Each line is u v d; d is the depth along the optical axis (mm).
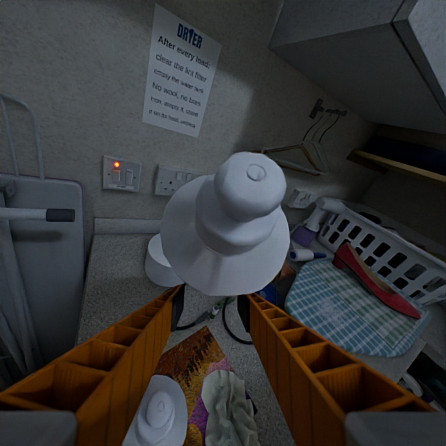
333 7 310
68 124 379
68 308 603
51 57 319
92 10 307
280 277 626
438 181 646
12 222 410
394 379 453
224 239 54
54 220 329
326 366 50
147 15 336
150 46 361
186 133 486
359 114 697
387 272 784
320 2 331
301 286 507
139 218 578
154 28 348
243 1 379
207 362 354
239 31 406
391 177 1038
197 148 525
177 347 359
